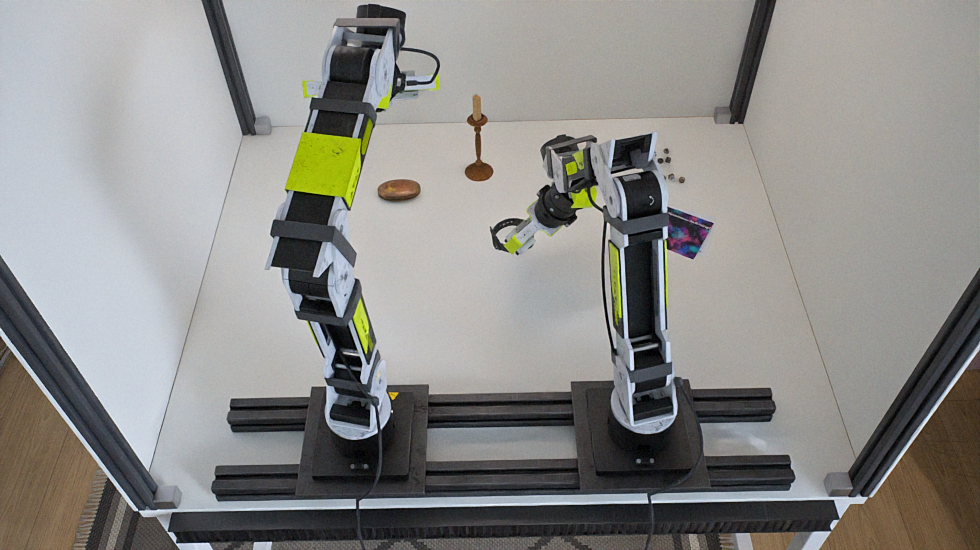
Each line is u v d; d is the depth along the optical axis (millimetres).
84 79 1105
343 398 1205
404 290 1511
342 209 921
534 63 1711
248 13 1618
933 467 2108
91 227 1116
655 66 1719
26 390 2320
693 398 1306
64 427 2239
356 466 1205
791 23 1501
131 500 1214
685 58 1705
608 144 1032
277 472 1233
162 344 1346
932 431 2175
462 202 1658
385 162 1741
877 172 1180
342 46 986
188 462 1292
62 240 1040
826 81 1351
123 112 1221
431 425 1313
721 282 1507
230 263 1564
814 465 1266
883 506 2042
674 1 1607
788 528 1245
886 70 1147
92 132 1124
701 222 1605
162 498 1224
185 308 1450
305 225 894
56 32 1036
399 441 1239
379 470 1117
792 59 1500
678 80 1746
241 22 1632
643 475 1211
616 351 1190
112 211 1179
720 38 1670
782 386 1360
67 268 1050
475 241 1587
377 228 1616
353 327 1030
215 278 1540
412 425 1271
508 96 1772
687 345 1418
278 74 1725
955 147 981
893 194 1135
